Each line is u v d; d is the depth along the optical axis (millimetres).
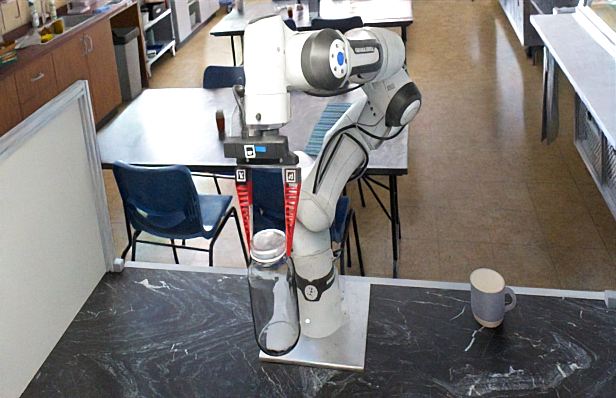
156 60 7076
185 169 2503
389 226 3375
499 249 3060
